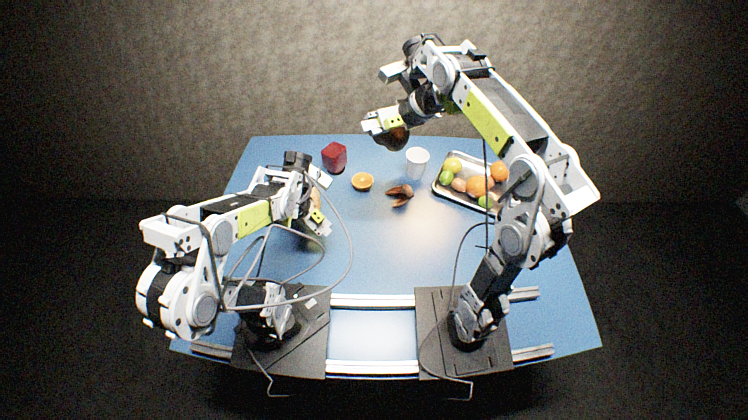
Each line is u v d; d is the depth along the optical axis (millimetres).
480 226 801
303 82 1188
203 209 310
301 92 1229
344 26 989
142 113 1230
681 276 1378
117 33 857
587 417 910
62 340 1030
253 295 361
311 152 1019
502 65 1098
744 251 1458
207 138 1414
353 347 571
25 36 732
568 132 1367
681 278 1367
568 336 557
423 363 516
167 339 1179
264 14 923
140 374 1018
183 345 534
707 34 752
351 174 942
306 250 742
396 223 808
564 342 548
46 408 762
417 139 1079
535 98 1217
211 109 1265
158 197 1834
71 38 812
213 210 305
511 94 307
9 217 1639
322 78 1176
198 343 519
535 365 1142
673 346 1058
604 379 1024
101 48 892
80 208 1776
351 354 560
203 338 554
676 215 1801
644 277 1415
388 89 1226
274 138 1081
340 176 935
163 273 228
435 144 1061
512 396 1048
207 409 970
